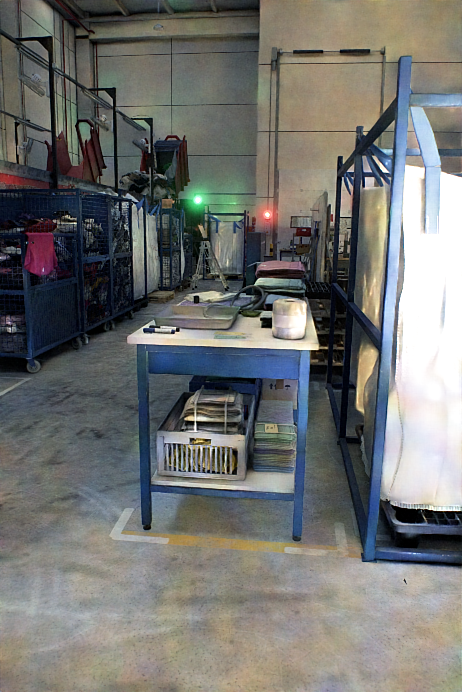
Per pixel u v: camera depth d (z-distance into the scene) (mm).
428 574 2112
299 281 3067
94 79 21942
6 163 6816
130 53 21602
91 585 2028
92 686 1565
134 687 1565
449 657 1684
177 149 16720
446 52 15589
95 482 2872
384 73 15910
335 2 15653
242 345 2154
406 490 2338
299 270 3259
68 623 1824
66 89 20747
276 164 16720
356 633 1794
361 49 15727
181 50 21355
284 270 3263
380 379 2037
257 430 2527
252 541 2340
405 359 2280
